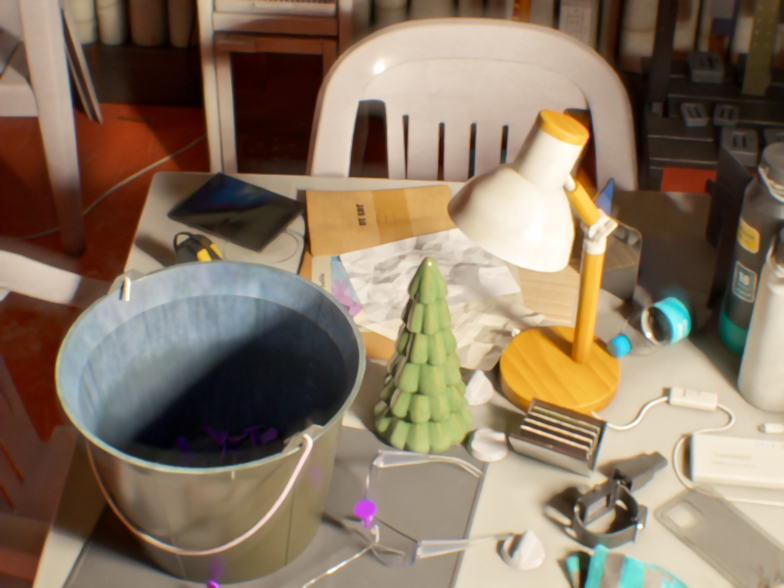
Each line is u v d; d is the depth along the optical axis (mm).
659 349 1907
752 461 1732
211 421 1756
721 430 1793
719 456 1739
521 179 1601
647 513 1655
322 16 2975
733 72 3229
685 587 1602
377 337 1914
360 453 1760
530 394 1806
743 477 1713
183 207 2122
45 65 2891
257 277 1656
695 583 1611
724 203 2006
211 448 1755
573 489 1720
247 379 1726
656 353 1901
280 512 1529
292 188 2167
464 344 1900
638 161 3290
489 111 2476
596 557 1599
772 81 3204
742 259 1816
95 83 3605
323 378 1651
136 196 3351
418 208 2123
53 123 2971
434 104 2473
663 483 1728
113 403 1645
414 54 2442
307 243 2068
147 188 3375
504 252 1590
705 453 1743
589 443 1701
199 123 3579
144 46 3533
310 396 1685
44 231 3250
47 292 2063
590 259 1741
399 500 1703
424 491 1715
